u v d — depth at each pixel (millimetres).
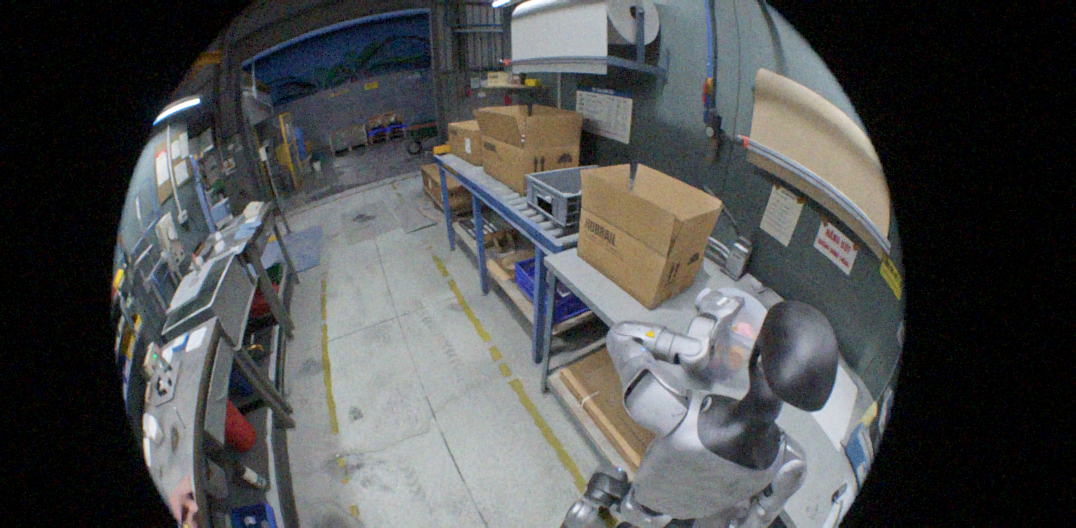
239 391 1324
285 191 5156
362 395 1666
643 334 538
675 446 350
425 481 1298
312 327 2101
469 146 1996
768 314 275
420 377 1774
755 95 582
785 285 910
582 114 1425
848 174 378
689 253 834
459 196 3041
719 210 768
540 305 1516
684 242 765
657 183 975
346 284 2497
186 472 408
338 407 1593
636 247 855
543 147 1442
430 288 2408
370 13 2675
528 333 2024
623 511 575
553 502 1215
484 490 1272
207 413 665
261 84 3970
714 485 321
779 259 908
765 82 518
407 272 2587
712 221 789
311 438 1421
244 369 1106
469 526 1135
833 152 404
